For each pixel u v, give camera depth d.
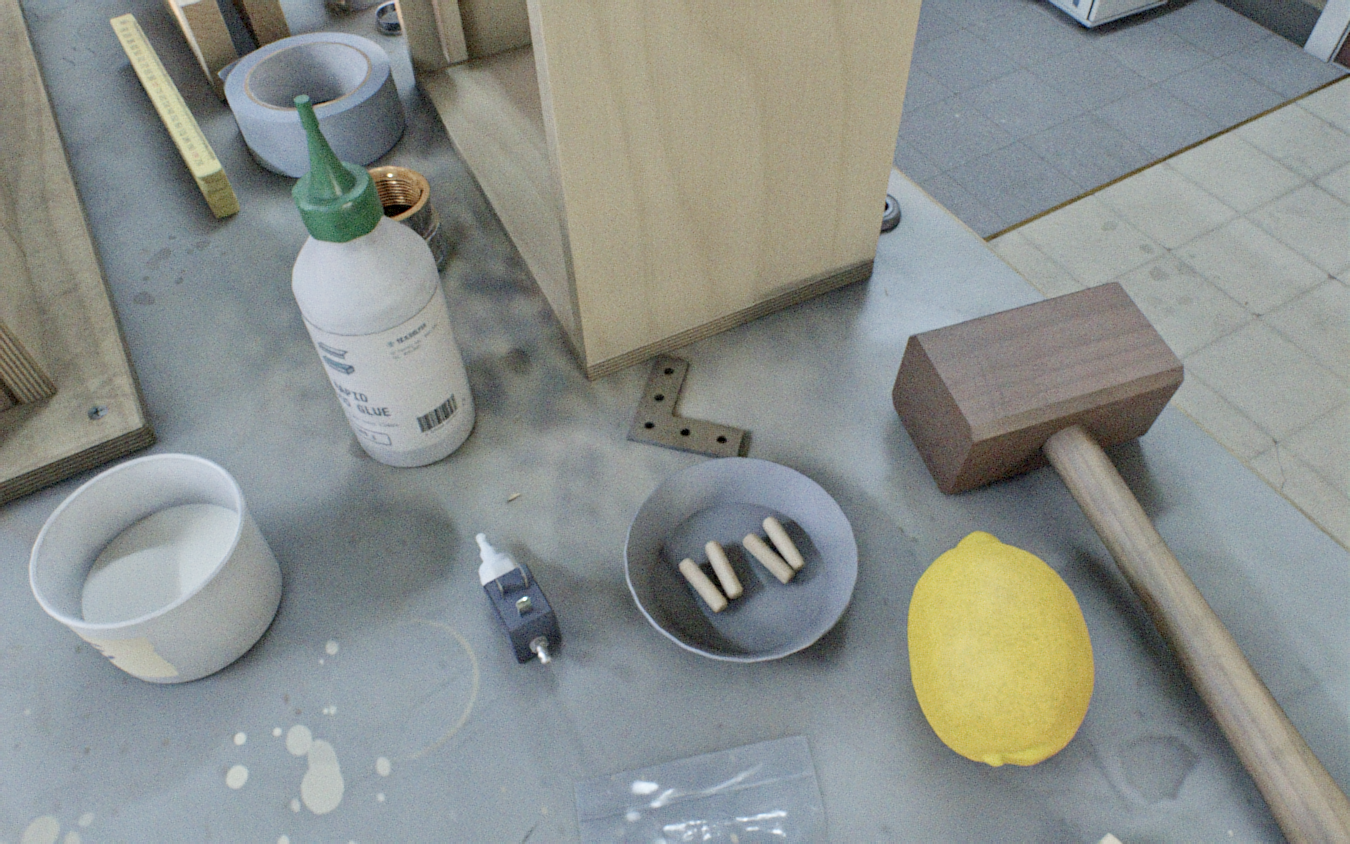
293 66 0.698
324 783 0.409
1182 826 0.396
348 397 0.471
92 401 0.520
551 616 0.428
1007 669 0.364
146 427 0.514
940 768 0.411
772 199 0.512
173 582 0.439
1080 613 0.391
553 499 0.499
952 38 2.279
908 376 0.501
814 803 0.403
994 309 0.583
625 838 0.395
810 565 0.471
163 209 0.649
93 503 0.435
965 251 0.615
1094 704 0.428
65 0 0.825
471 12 0.707
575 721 0.426
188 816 0.402
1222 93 2.127
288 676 0.440
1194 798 0.403
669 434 0.519
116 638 0.398
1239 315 1.702
